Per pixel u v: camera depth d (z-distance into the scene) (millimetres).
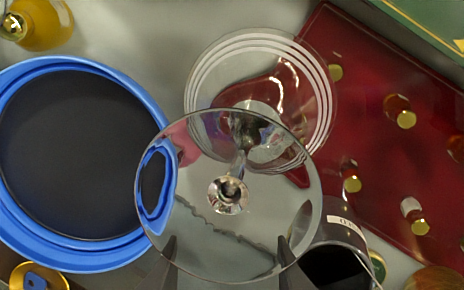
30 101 427
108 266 432
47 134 432
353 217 397
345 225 369
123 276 484
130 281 484
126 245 448
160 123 386
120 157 430
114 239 453
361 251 341
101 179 437
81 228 456
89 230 456
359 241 356
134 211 445
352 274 387
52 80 420
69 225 457
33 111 429
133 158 430
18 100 429
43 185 447
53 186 446
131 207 444
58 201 450
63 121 427
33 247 447
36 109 428
